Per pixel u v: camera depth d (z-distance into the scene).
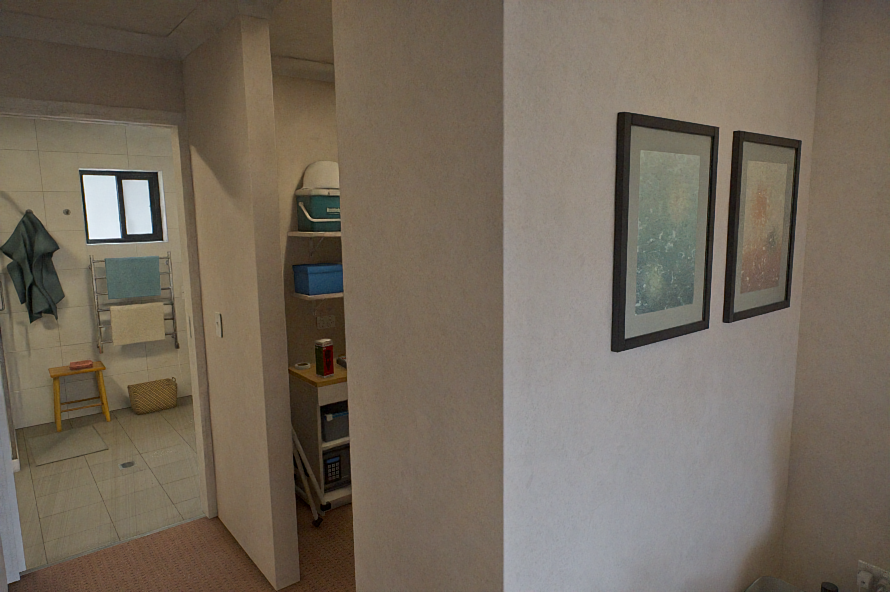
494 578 1.320
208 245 2.771
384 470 1.664
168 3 2.272
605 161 1.363
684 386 1.703
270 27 2.578
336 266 3.195
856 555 2.119
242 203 2.351
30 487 3.505
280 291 2.378
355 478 1.812
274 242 2.340
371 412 1.690
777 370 2.109
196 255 2.933
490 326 1.243
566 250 1.309
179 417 4.694
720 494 1.925
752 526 2.116
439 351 1.397
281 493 2.475
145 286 4.835
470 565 1.386
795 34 1.915
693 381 1.733
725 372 1.856
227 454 2.877
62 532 2.998
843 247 2.053
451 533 1.435
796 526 2.274
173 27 2.560
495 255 1.208
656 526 1.686
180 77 2.813
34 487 3.505
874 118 1.944
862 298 2.023
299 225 3.197
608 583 1.559
